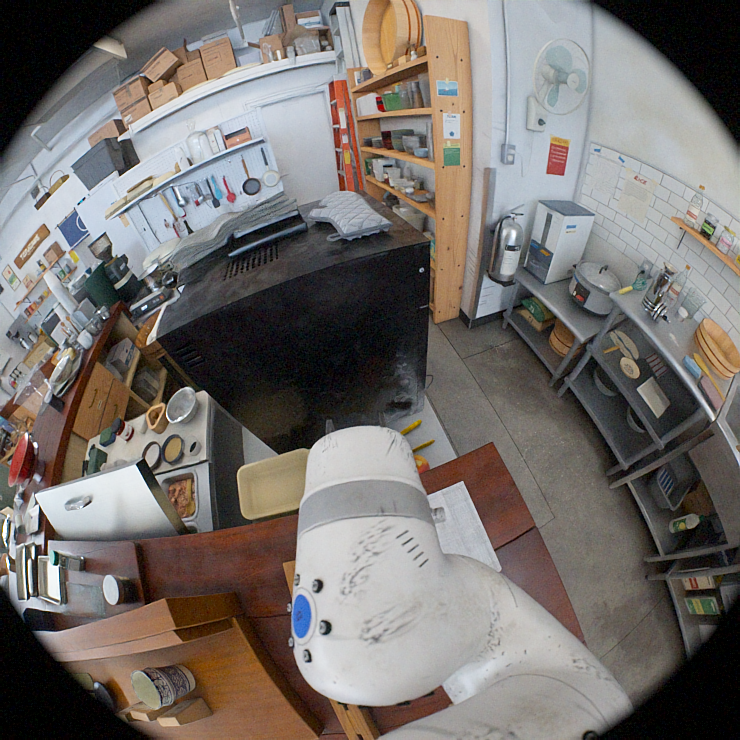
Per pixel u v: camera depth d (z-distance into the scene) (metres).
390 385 0.626
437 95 0.803
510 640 0.069
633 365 1.008
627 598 0.670
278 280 0.347
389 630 0.061
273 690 0.186
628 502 1.027
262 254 0.415
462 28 0.485
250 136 1.128
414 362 0.586
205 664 0.201
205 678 0.181
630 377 0.964
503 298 1.882
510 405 1.597
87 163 1.076
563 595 0.256
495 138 0.906
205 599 0.250
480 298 1.804
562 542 1.029
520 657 0.059
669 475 0.864
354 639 0.059
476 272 1.631
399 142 1.419
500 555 0.328
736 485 0.287
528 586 0.284
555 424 1.458
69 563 0.242
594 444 1.315
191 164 1.181
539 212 1.208
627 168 0.753
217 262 0.439
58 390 0.708
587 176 1.059
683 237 0.626
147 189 1.031
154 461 0.634
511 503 0.377
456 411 1.633
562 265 1.345
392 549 0.092
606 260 1.248
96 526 0.390
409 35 0.701
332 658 0.055
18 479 0.330
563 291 1.398
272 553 0.372
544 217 1.191
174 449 0.653
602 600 0.734
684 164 0.404
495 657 0.067
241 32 1.067
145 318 1.284
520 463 1.362
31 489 0.425
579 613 0.740
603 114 0.661
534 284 1.459
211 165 1.296
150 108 1.267
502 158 0.989
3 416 0.974
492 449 0.441
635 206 0.843
